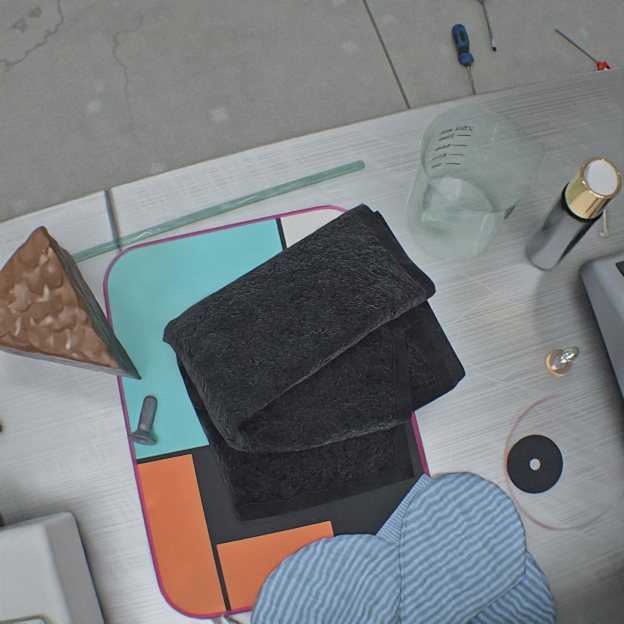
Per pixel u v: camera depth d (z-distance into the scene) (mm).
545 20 1667
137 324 531
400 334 513
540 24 1663
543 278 551
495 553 484
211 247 548
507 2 1677
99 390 520
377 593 463
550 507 505
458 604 470
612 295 495
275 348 494
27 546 405
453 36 1623
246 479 487
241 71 1600
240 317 499
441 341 528
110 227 554
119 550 490
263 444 483
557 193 571
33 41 1617
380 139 579
